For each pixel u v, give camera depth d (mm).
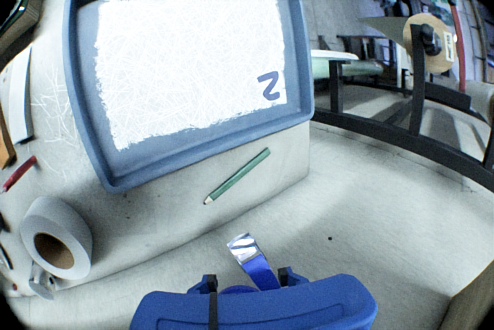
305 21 233
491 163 102
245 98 263
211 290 158
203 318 95
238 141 249
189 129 234
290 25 253
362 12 1606
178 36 176
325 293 111
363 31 1731
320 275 214
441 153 231
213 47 207
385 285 163
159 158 222
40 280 81
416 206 262
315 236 280
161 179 238
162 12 150
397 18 246
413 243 199
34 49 58
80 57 115
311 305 101
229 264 258
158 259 271
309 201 360
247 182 330
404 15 1726
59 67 102
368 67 828
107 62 141
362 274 194
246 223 335
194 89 217
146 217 241
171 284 226
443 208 223
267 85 275
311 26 1264
